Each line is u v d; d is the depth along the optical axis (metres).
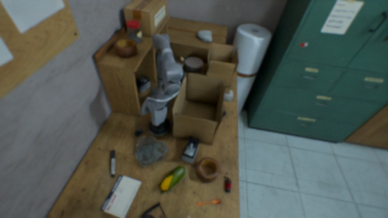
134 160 0.944
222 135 1.095
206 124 0.909
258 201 1.676
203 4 1.821
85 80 0.863
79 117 0.866
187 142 0.973
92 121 0.978
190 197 0.843
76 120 0.848
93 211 0.775
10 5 0.487
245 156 1.982
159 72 1.010
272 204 1.668
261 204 1.660
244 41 1.658
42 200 0.728
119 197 0.818
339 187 1.827
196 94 1.220
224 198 0.852
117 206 0.793
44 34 0.601
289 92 1.779
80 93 0.844
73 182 0.848
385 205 1.741
